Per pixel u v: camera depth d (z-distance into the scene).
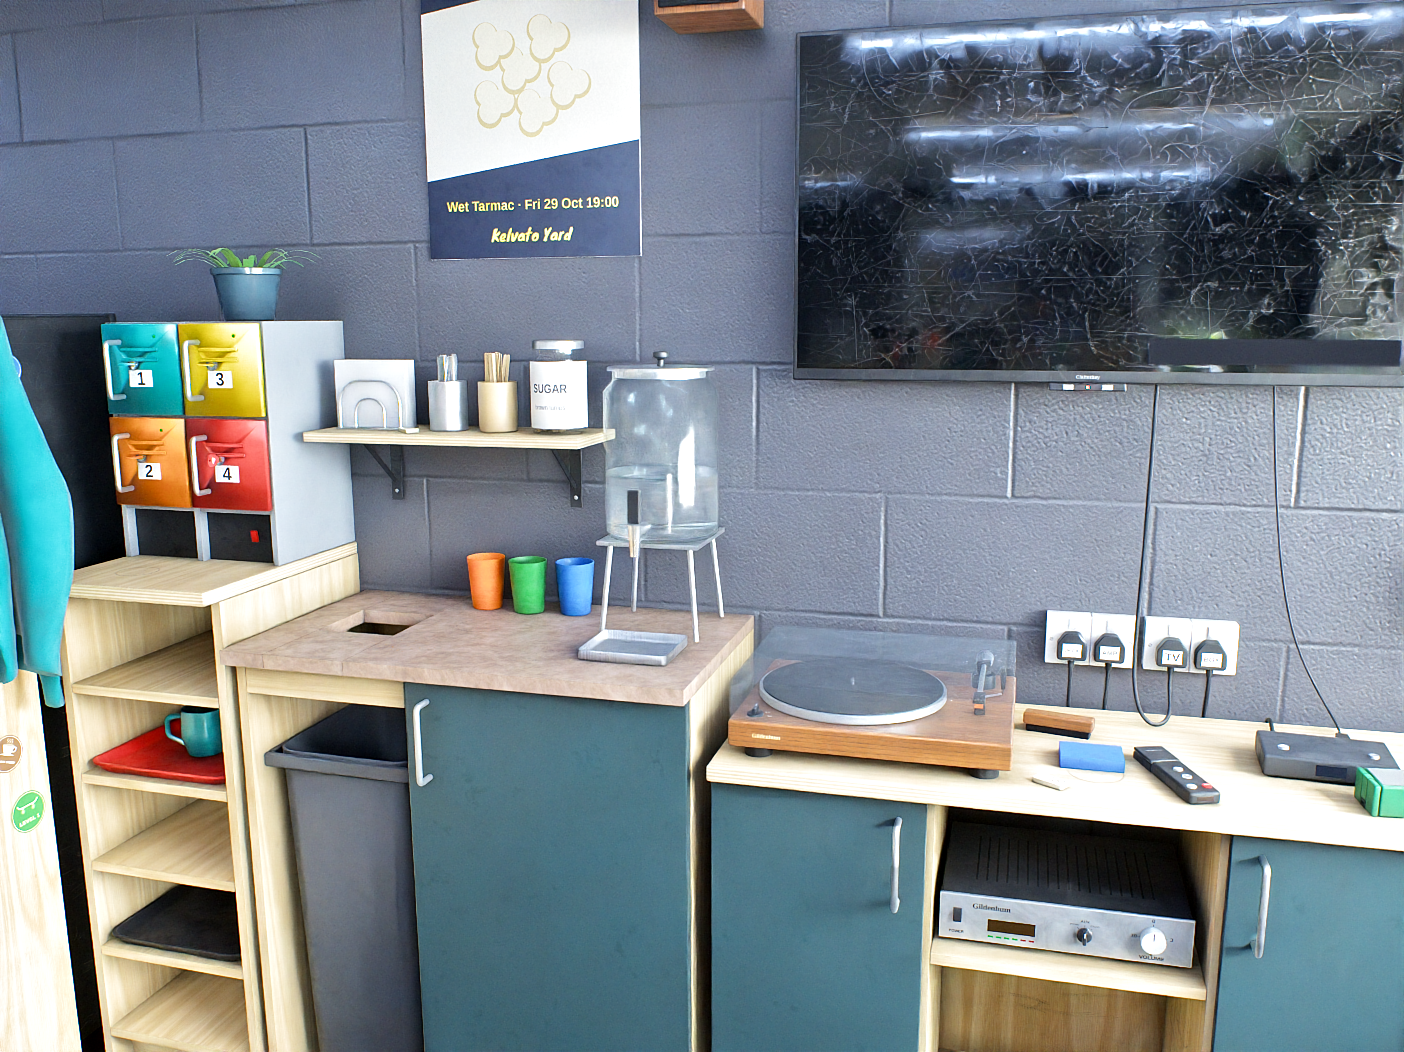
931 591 2.067
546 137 2.102
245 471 2.086
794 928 1.781
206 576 2.037
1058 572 2.002
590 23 2.044
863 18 1.928
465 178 2.157
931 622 2.076
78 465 2.264
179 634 2.343
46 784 2.058
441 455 2.277
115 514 2.364
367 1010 2.105
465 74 2.121
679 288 2.092
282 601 2.126
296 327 2.137
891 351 1.938
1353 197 1.717
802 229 1.941
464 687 1.848
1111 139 1.791
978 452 2.003
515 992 1.924
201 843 2.210
